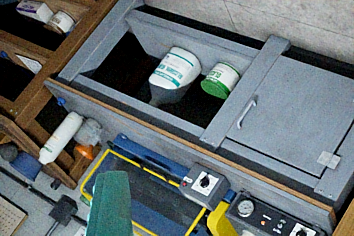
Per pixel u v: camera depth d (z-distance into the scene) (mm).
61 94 2775
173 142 2370
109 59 3491
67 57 2894
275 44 2497
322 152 2151
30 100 2813
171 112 3297
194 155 2317
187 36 2717
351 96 2233
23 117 2809
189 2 2725
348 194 2128
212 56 2702
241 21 2593
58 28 3221
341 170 2099
